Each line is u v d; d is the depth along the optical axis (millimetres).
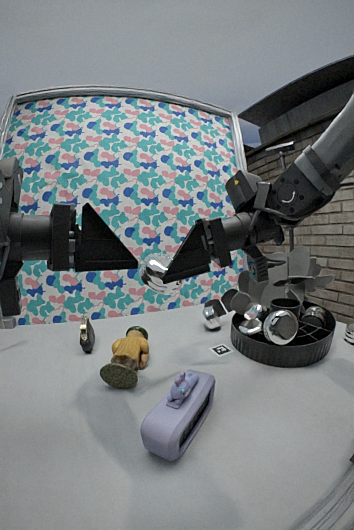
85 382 312
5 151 466
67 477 104
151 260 295
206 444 173
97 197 625
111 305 681
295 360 297
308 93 1358
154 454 162
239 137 767
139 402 267
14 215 158
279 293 487
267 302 504
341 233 806
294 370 291
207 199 773
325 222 911
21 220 159
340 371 233
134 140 642
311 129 801
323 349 288
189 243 265
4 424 152
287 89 1463
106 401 265
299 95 1489
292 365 299
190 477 123
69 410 229
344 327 390
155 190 694
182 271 273
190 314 691
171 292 307
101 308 669
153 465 144
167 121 675
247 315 499
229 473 120
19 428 158
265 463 120
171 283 288
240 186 282
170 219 726
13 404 204
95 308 662
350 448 74
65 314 624
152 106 643
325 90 1118
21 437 142
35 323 585
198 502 85
